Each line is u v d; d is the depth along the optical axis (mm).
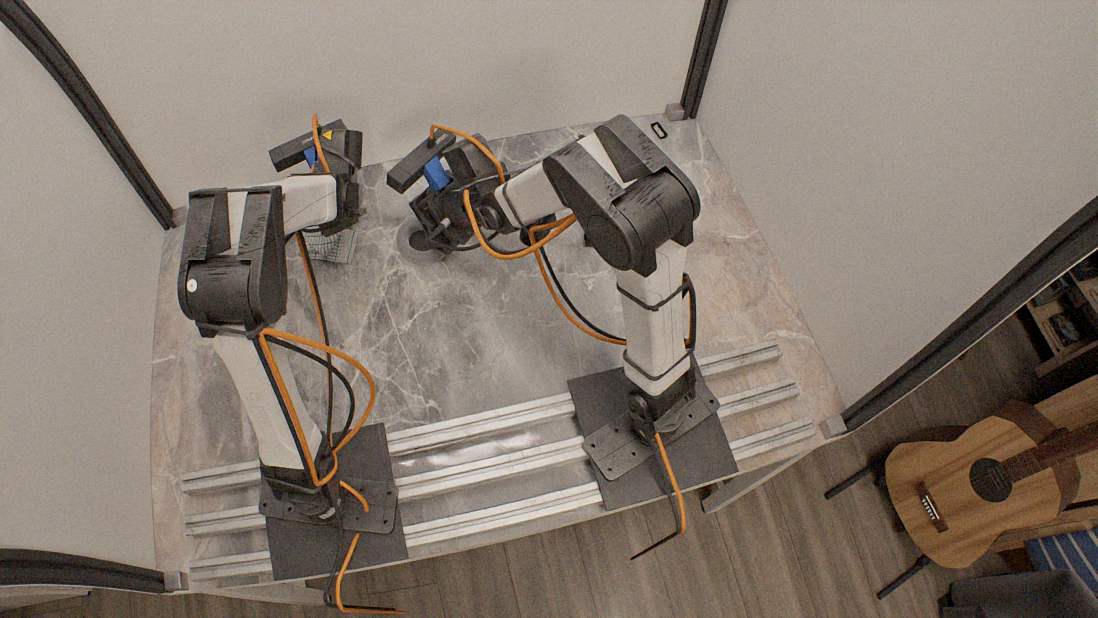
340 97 924
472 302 941
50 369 582
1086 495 1055
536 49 950
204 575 686
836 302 836
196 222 471
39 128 616
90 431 643
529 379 879
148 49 705
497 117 1068
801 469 1554
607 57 1003
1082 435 862
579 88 1054
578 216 529
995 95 459
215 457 802
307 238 961
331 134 729
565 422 848
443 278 962
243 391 540
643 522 1487
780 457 823
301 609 1342
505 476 784
